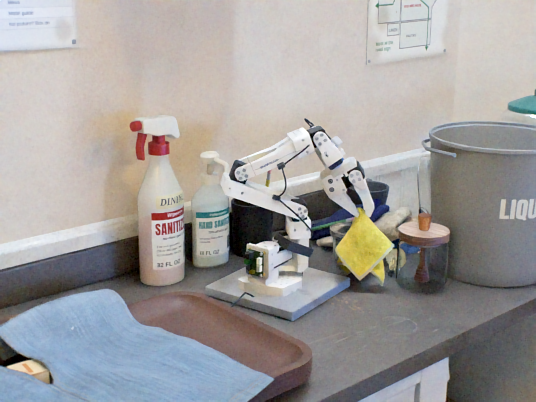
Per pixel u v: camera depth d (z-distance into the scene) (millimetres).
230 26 1540
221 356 1077
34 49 1297
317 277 1424
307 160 1752
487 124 1573
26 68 1295
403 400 1258
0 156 1298
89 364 1039
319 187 1773
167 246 1407
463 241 1429
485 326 1303
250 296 1344
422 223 1396
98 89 1386
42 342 1071
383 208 1620
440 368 1300
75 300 1126
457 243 1438
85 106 1377
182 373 1034
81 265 1413
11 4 1254
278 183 1706
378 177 1916
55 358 1032
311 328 1272
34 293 1365
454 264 1454
